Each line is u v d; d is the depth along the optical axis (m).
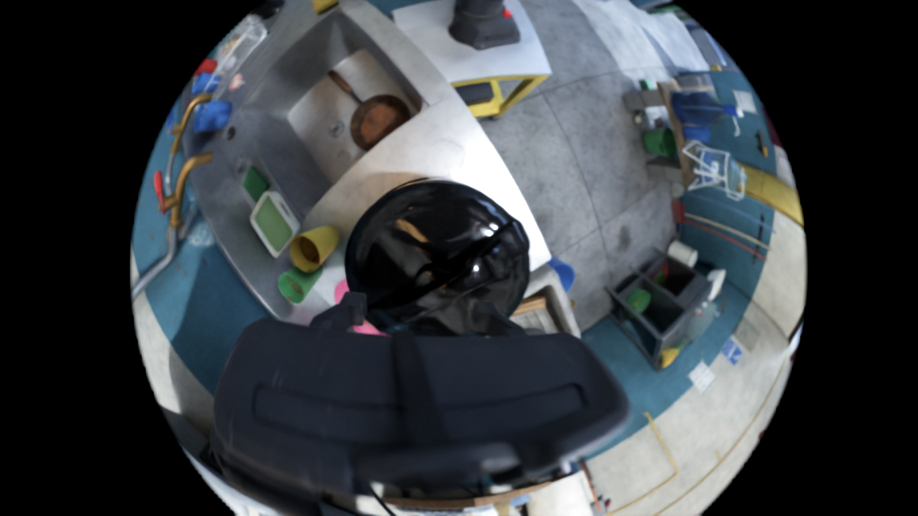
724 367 0.618
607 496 0.605
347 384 0.059
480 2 0.164
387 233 0.206
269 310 0.310
